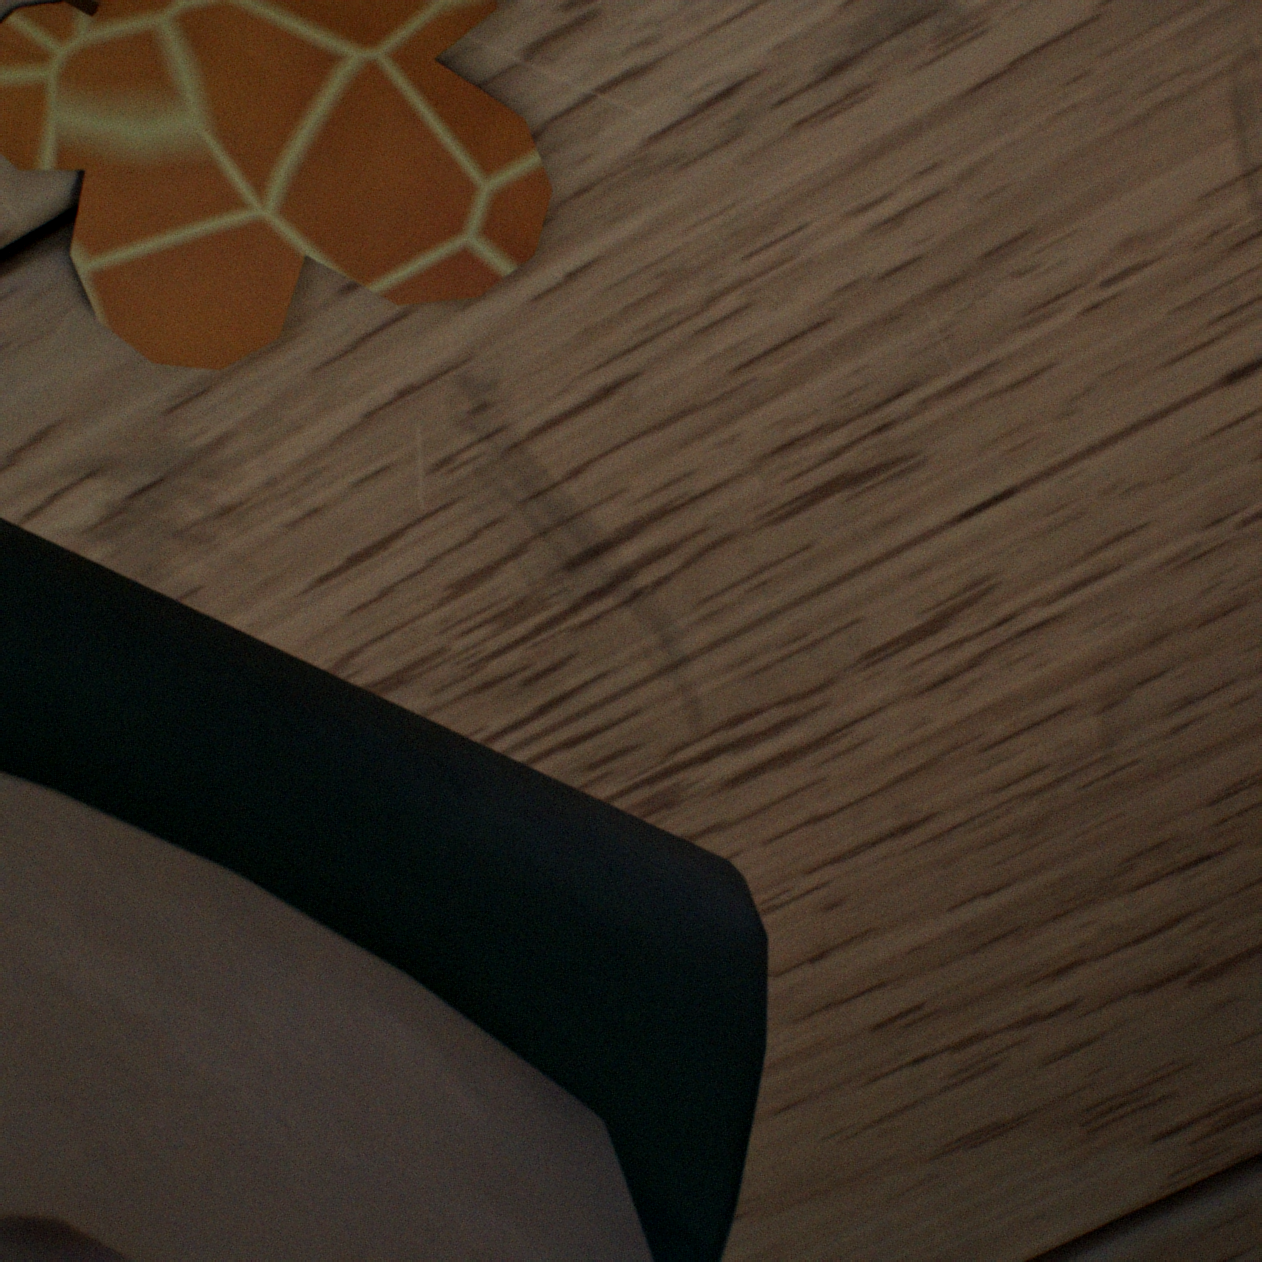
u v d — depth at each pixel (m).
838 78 0.273
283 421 0.287
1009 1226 0.344
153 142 0.271
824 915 0.320
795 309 0.285
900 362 0.288
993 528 0.298
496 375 0.286
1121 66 0.275
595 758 0.308
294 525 0.293
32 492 0.289
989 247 0.283
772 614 0.301
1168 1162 0.341
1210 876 0.321
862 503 0.296
